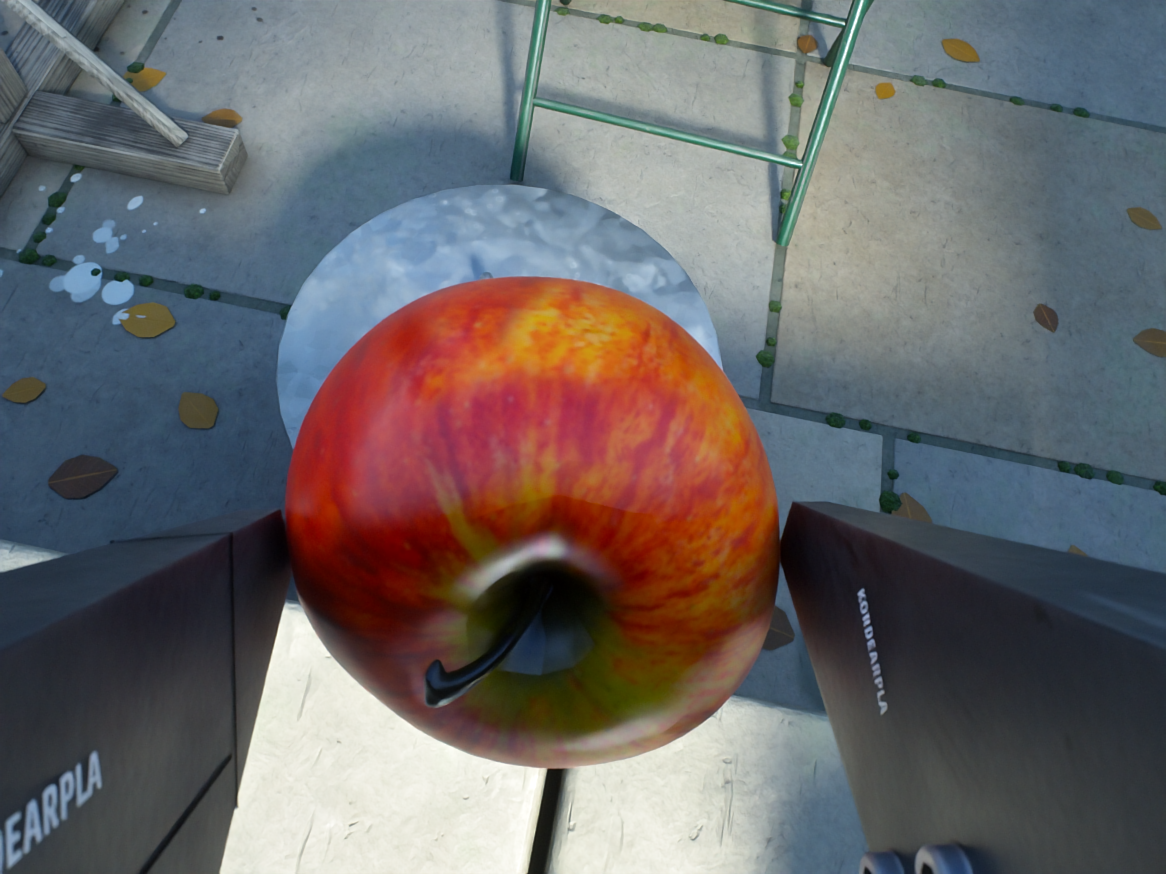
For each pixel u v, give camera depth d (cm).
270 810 29.4
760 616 11.3
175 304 102.0
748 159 118.4
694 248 111.1
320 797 29.7
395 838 29.3
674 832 30.2
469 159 114.7
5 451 92.7
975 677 7.5
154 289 102.7
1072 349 108.8
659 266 71.8
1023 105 127.1
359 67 120.3
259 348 100.3
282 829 29.2
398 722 31.0
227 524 10.5
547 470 9.8
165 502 91.6
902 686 8.9
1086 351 108.8
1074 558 8.1
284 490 93.2
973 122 124.8
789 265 111.1
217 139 107.0
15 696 5.5
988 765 7.3
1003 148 123.0
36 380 96.2
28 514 89.9
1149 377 107.9
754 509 10.9
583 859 29.7
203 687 8.8
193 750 8.5
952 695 7.9
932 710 8.2
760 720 32.1
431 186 112.2
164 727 7.8
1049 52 132.8
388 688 10.9
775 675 88.5
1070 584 7.0
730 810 30.7
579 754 11.3
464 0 127.7
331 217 108.9
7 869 5.4
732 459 10.7
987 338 108.5
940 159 121.1
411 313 11.4
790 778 31.3
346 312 67.0
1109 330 110.5
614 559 10.2
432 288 68.0
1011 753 6.9
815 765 31.5
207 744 8.9
